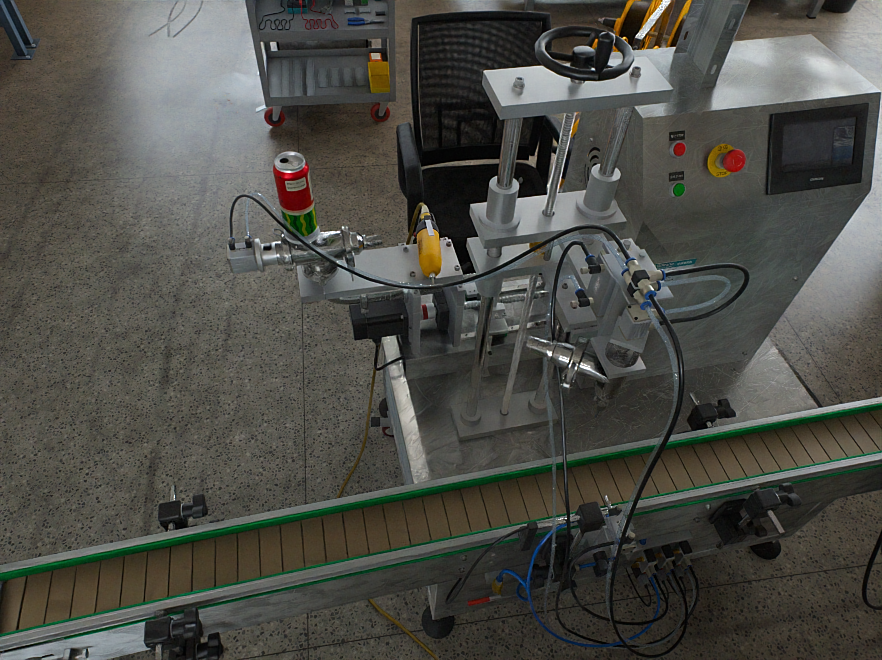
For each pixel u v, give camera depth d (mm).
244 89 3393
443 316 1565
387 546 1159
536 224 1050
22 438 2049
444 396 1597
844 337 2473
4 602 1086
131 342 2307
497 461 1489
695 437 1300
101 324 2353
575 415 1579
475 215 1058
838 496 1424
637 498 893
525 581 1481
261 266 1311
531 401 1546
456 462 1483
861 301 2599
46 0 3894
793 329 2487
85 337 2312
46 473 1977
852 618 1812
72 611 1071
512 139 924
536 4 4186
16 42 3419
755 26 4107
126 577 1108
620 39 871
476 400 1459
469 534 1119
